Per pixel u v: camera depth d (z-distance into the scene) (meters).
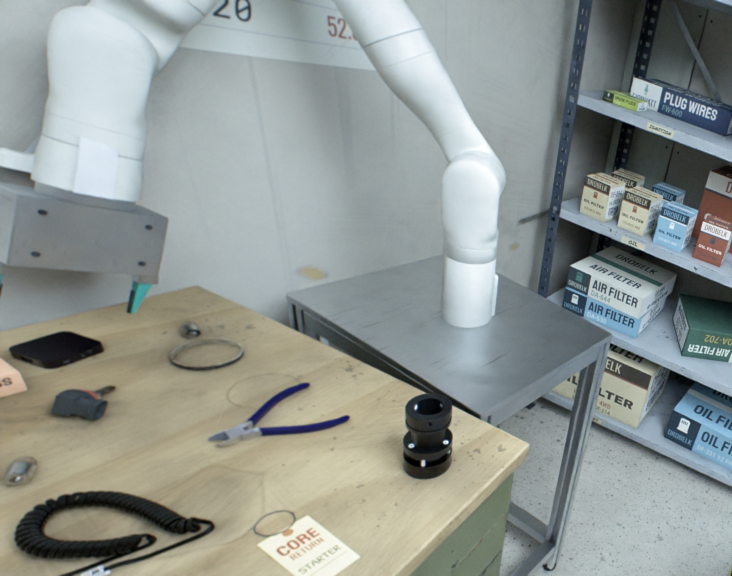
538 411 2.071
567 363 0.994
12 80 0.610
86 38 0.563
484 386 0.865
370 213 1.101
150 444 0.585
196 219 0.817
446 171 0.833
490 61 1.244
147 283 0.690
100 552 0.479
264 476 0.588
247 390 0.680
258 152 0.857
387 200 1.129
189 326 0.725
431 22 1.053
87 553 0.476
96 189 0.605
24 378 0.614
